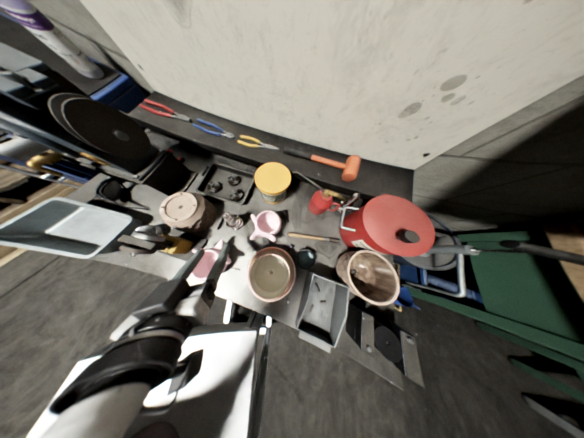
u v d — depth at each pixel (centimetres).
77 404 12.5
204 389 32.8
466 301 106.8
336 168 51.7
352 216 41.9
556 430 108.3
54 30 51.5
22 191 144.6
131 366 13.5
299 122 48.8
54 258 127.9
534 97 34.5
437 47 30.4
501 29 28.9
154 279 122.0
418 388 106.6
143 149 36.0
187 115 58.3
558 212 59.4
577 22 28.7
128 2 42.5
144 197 51.7
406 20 28.9
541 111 37.4
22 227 44.5
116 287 120.4
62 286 121.4
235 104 51.5
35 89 28.5
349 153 53.5
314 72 36.5
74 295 119.3
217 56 41.8
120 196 51.6
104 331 111.8
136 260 44.4
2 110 28.2
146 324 15.1
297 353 107.4
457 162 48.7
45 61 57.7
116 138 32.0
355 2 28.7
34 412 102.9
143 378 13.7
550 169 47.2
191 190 53.4
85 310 116.1
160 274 43.0
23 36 60.1
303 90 40.3
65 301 118.3
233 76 44.0
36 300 119.0
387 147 47.2
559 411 110.8
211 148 52.6
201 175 56.0
